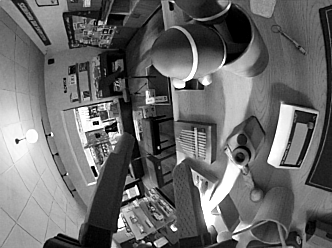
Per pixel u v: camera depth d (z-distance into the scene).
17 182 0.667
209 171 0.402
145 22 1.786
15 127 0.885
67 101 2.831
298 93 0.127
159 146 1.792
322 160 0.088
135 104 3.256
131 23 1.684
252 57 0.119
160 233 5.590
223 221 0.268
